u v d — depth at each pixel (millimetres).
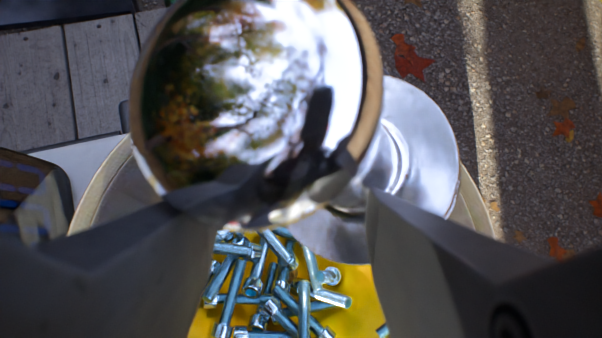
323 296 236
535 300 50
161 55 80
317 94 69
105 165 232
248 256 238
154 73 80
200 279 97
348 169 72
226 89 73
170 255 79
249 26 74
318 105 69
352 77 70
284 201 71
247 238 247
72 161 384
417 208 93
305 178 70
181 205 77
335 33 71
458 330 67
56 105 978
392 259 91
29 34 1032
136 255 67
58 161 383
